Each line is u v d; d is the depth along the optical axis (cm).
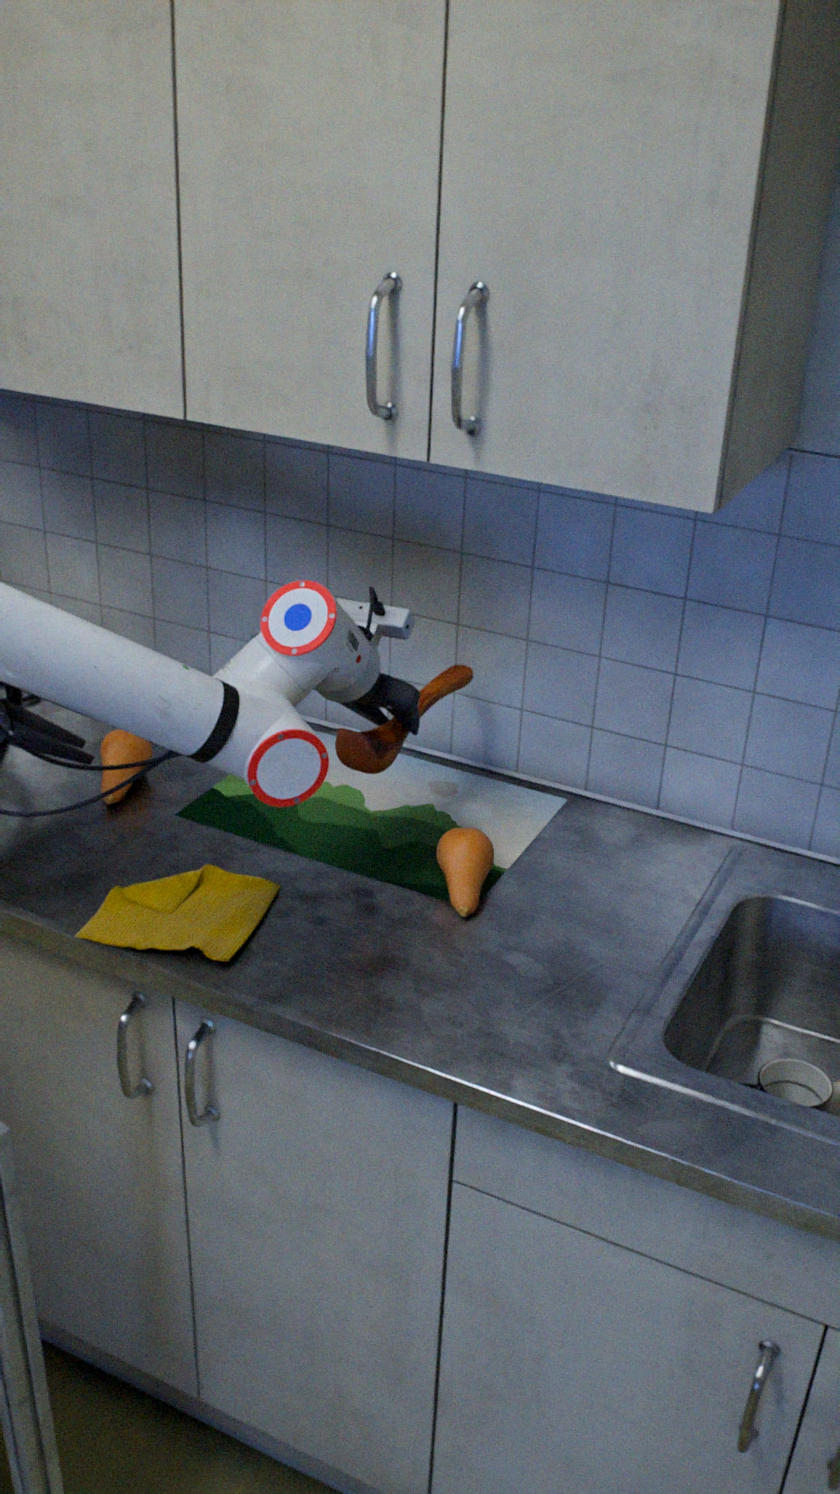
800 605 161.2
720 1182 124.2
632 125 118.3
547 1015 143.5
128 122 140.5
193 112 136.7
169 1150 166.5
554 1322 147.6
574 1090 133.4
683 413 126.5
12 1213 132.7
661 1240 135.8
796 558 159.2
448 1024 141.6
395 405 139.6
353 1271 159.7
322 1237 159.8
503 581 178.0
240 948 151.8
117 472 199.8
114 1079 165.8
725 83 113.5
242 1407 182.2
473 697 187.2
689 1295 137.0
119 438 197.2
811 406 152.4
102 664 117.5
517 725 185.8
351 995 145.2
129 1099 166.0
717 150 115.9
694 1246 134.1
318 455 183.1
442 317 133.5
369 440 142.6
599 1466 153.9
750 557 161.7
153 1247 176.4
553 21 117.7
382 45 125.4
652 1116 130.5
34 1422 146.9
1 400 204.4
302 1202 158.8
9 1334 138.0
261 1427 182.1
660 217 120.3
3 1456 193.5
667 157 118.0
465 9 120.7
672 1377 142.8
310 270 137.9
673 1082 134.3
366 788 184.6
